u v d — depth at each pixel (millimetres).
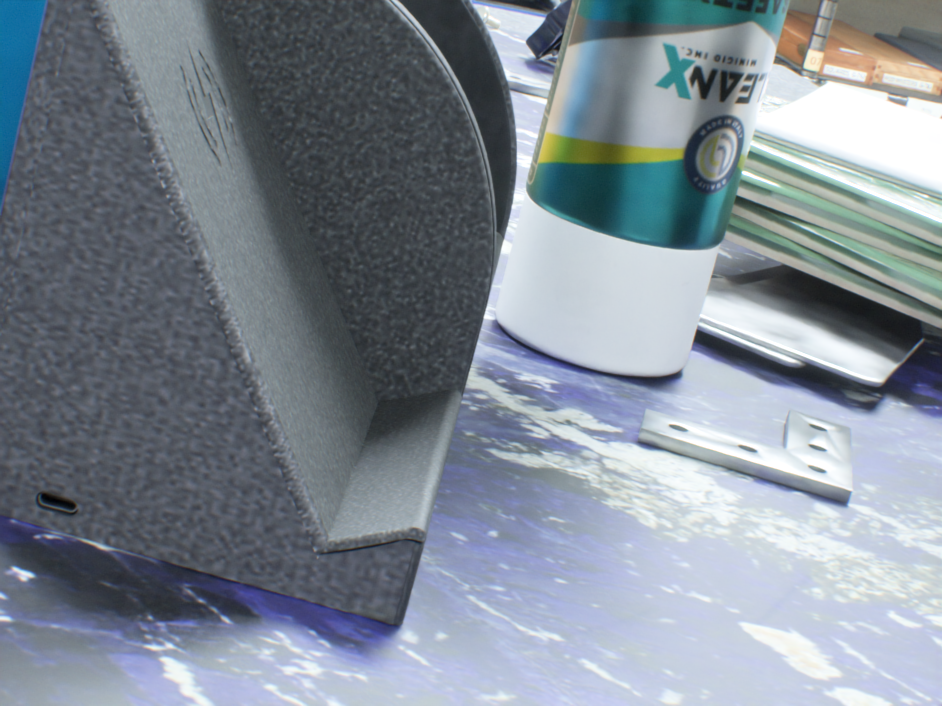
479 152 597
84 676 462
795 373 795
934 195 857
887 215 835
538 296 737
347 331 607
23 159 503
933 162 883
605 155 720
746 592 596
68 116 500
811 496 679
